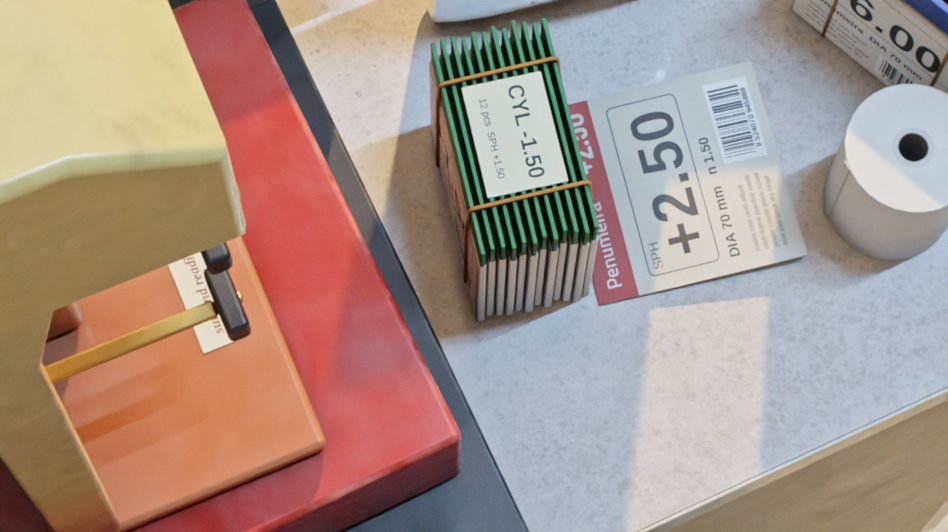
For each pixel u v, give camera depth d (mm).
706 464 941
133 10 551
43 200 526
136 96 539
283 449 838
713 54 995
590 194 888
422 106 987
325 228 872
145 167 534
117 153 528
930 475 1420
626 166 974
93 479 762
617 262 964
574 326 958
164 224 568
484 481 898
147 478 835
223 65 891
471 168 891
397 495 880
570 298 962
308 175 878
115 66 539
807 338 957
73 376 846
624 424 946
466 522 893
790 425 946
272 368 847
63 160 519
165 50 550
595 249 908
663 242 964
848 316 960
